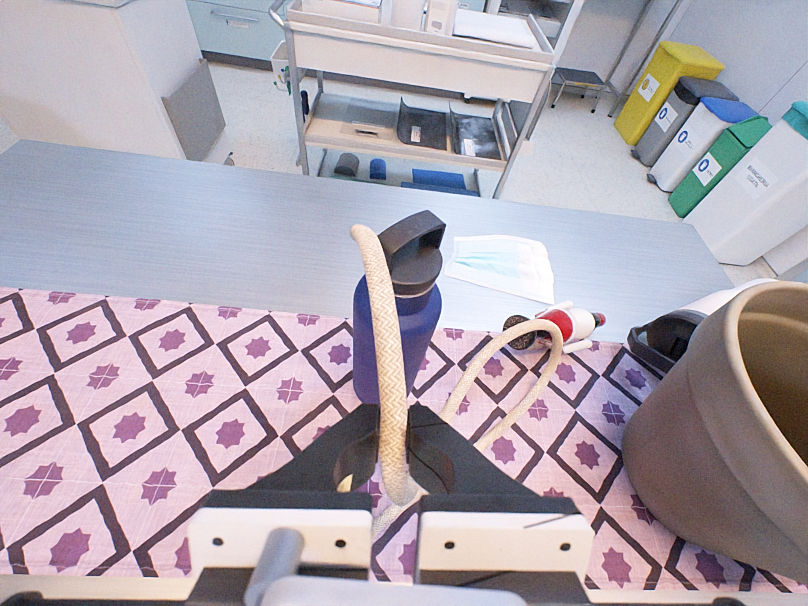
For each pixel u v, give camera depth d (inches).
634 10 111.91
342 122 60.37
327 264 20.75
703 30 104.70
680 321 18.06
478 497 3.59
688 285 23.86
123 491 12.93
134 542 12.12
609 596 13.01
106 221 20.48
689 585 13.51
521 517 3.38
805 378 13.92
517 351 18.83
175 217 21.38
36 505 12.36
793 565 9.61
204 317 17.59
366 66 46.54
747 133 77.04
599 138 112.54
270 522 3.18
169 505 12.86
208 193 23.02
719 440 9.85
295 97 49.57
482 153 60.07
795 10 80.70
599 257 24.37
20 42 44.16
